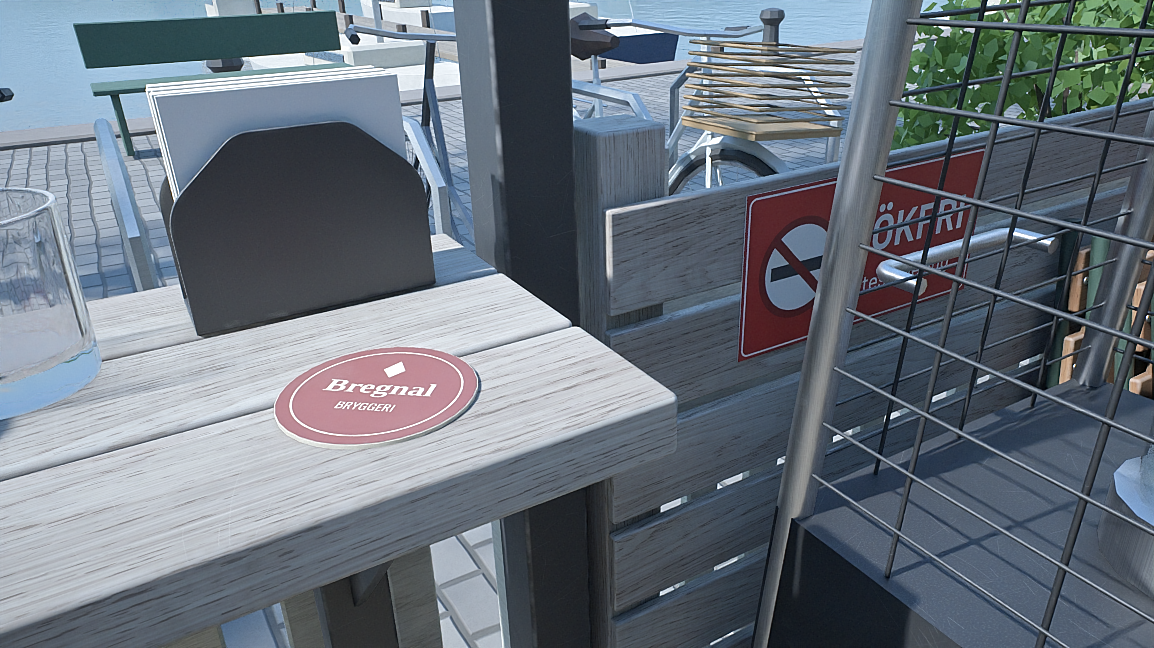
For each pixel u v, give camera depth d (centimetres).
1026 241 65.0
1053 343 93.8
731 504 78.5
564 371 40.3
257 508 31.1
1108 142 64.5
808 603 62.5
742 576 83.5
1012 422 73.7
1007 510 62.5
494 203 57.1
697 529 77.3
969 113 44.4
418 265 50.6
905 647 54.8
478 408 37.3
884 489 65.3
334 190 46.4
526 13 52.1
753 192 65.9
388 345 43.7
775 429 77.9
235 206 44.0
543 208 57.7
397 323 46.3
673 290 65.3
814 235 71.1
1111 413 41.1
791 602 64.3
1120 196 94.3
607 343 64.5
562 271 60.4
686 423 71.4
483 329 45.2
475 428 35.8
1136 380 86.9
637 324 65.4
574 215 59.3
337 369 40.8
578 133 60.6
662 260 63.6
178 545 29.3
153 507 31.4
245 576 29.9
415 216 49.4
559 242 59.4
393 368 40.7
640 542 73.8
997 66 378.4
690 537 77.2
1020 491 64.6
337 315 47.6
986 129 382.8
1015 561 57.5
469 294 49.9
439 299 49.3
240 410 38.1
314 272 47.5
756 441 77.1
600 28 243.7
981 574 56.4
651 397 37.7
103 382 40.9
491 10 50.9
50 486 32.9
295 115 44.6
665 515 74.9
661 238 62.8
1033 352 97.0
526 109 54.4
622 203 61.2
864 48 48.8
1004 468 67.4
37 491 32.6
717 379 71.5
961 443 70.9
